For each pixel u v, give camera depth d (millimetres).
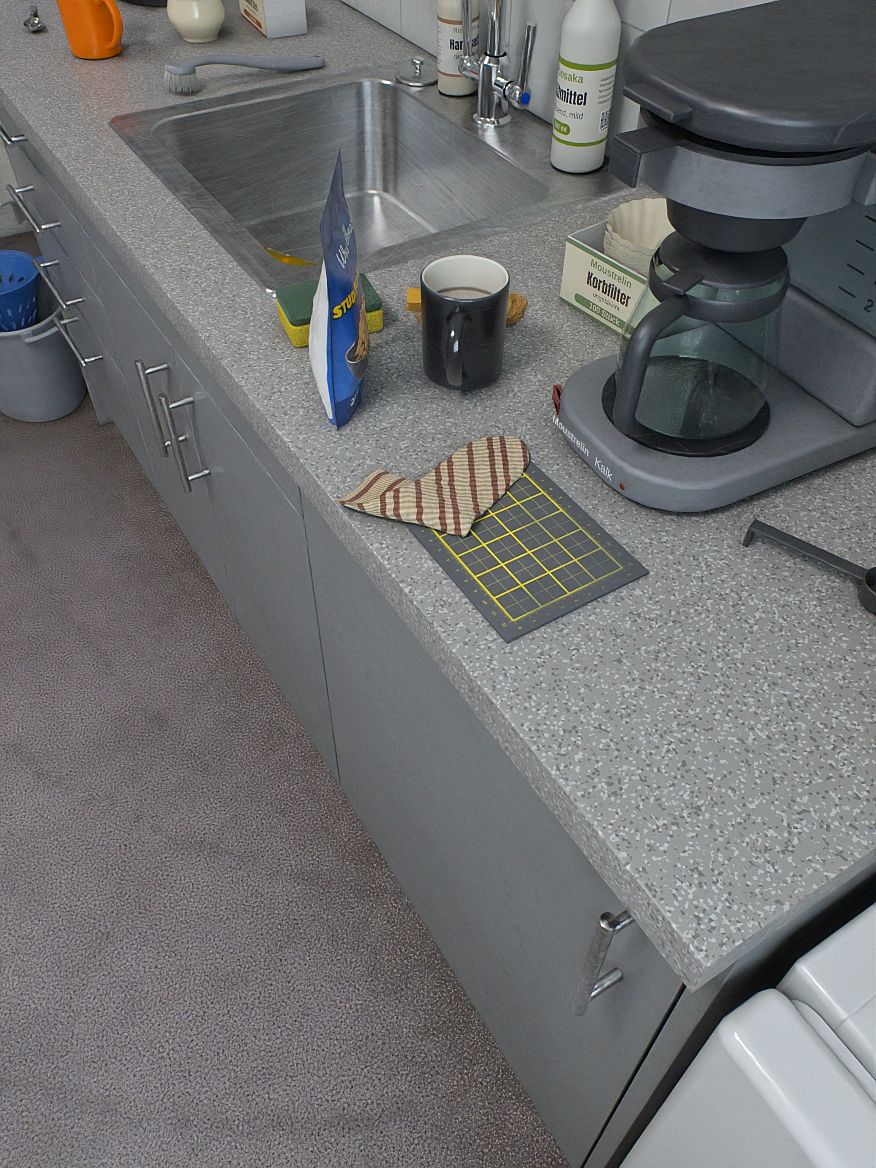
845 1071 524
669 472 717
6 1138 1239
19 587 1907
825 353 752
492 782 800
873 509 746
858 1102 512
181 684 1741
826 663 638
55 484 2126
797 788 571
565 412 776
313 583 1071
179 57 1430
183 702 1713
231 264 1006
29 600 1883
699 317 663
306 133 1380
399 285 980
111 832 1534
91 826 1542
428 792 994
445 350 820
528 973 932
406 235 1391
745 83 551
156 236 1046
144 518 2052
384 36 1508
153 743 1652
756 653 643
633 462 725
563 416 780
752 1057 528
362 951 1403
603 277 897
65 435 2249
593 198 1114
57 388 2235
